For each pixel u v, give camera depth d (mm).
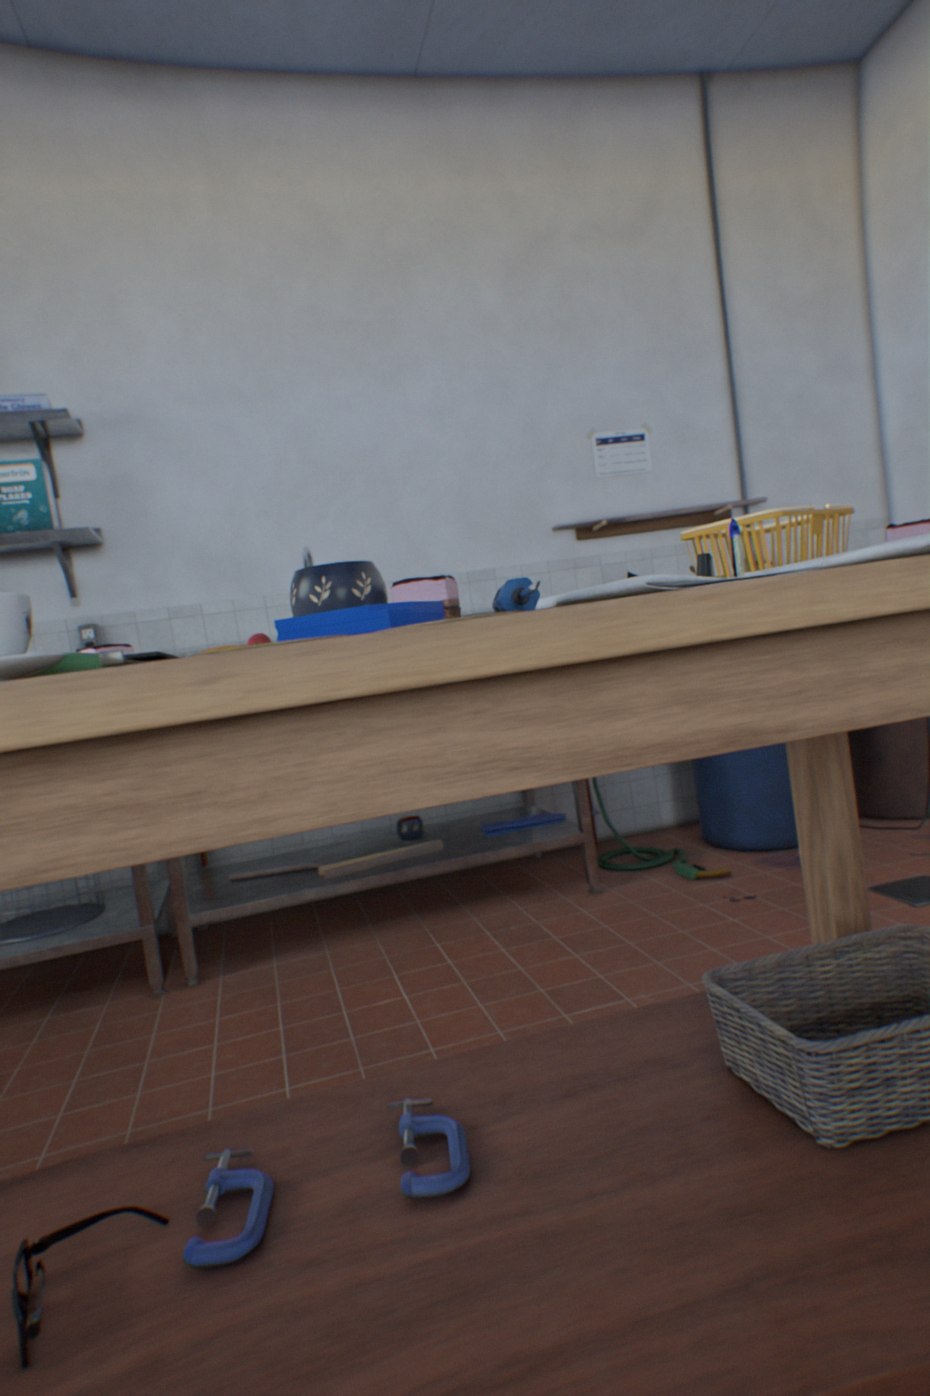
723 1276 823
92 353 2864
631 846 3208
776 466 3483
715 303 3396
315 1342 817
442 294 3137
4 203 2795
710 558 836
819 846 1435
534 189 3207
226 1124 1219
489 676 564
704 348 3392
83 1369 846
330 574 799
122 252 2878
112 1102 1809
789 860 2782
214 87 2934
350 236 3053
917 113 3274
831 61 3457
